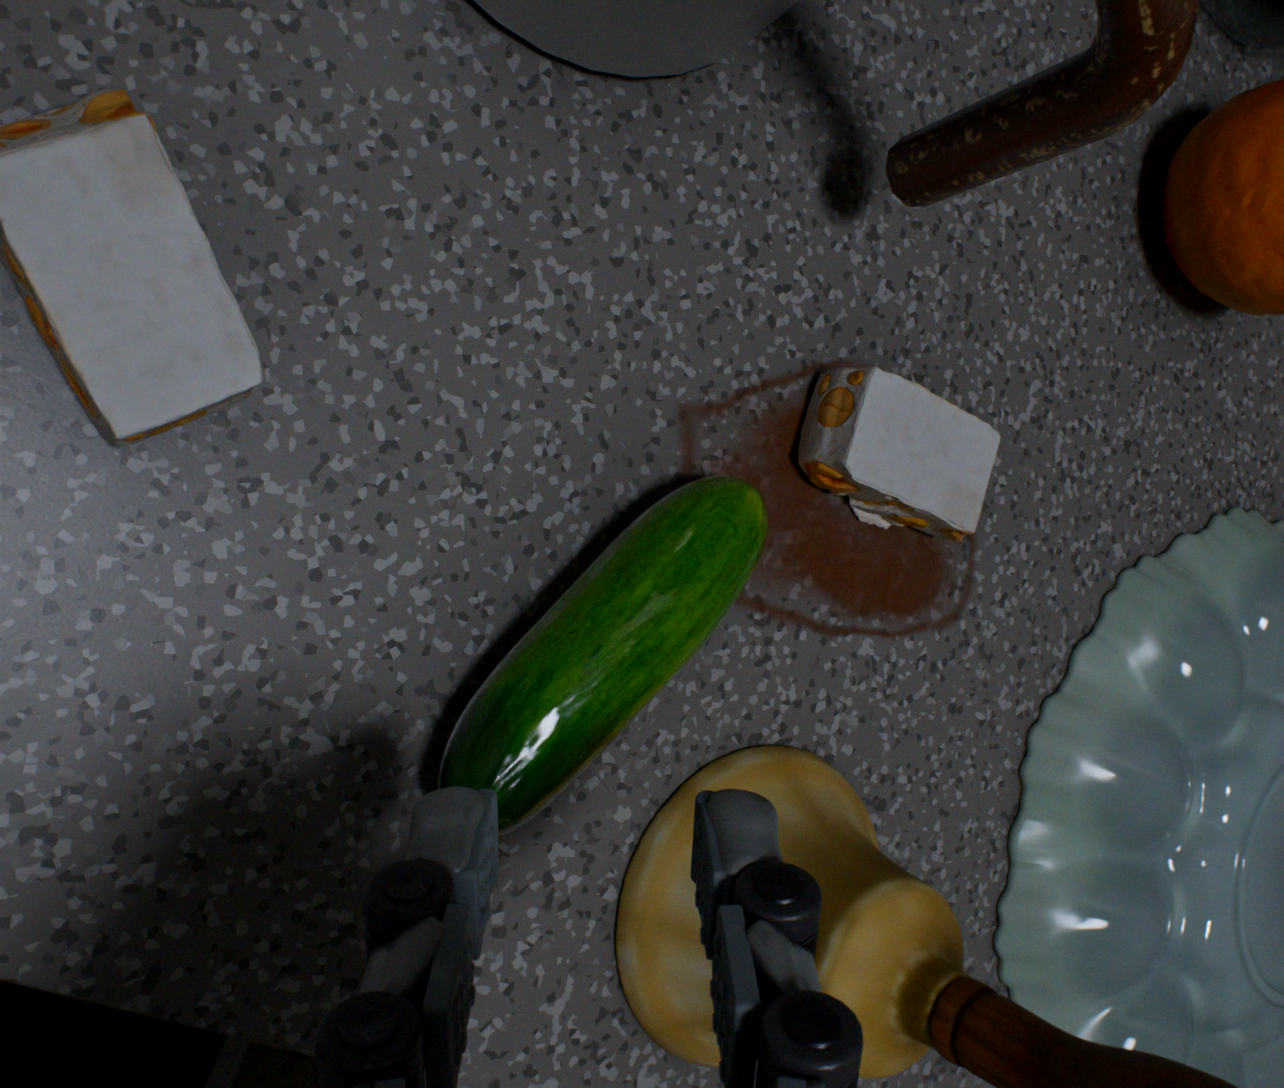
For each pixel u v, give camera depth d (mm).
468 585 247
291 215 223
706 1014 265
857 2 296
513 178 247
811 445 283
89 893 210
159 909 216
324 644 230
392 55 232
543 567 256
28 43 198
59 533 204
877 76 301
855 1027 142
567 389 257
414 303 237
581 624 234
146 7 208
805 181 290
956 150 246
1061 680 353
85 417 205
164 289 190
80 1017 799
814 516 296
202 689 218
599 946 269
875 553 309
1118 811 339
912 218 310
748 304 282
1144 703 354
